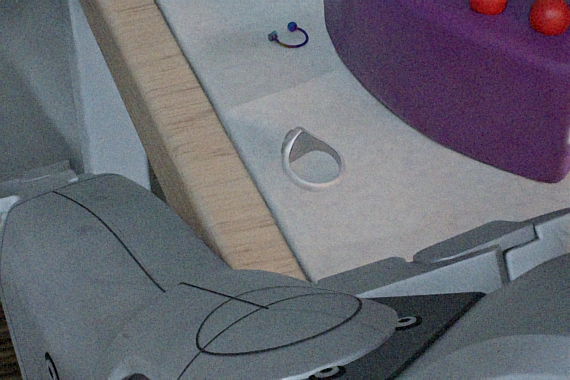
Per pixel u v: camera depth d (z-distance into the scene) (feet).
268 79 1.513
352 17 1.444
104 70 2.679
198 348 0.633
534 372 0.505
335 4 1.494
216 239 1.298
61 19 2.803
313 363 0.591
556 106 1.259
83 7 1.849
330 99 1.476
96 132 2.763
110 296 0.789
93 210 0.872
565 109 1.259
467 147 1.359
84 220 0.858
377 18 1.383
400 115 1.418
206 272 0.803
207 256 0.827
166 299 0.728
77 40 2.614
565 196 1.323
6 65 2.822
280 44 1.564
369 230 1.291
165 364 0.650
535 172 1.321
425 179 1.354
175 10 1.650
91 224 0.851
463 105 1.332
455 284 0.856
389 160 1.382
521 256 0.896
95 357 0.769
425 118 1.382
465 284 0.858
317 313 0.623
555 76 1.242
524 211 1.307
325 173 1.367
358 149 1.399
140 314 0.730
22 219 0.897
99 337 0.770
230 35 1.595
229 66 1.539
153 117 1.480
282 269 1.256
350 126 1.433
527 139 1.303
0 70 2.824
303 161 1.385
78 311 0.792
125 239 0.831
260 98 1.483
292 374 0.588
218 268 0.813
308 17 1.624
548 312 0.536
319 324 0.614
